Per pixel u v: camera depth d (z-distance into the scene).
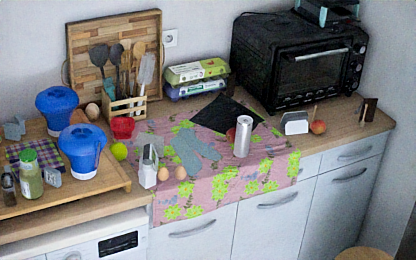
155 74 2.547
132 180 2.108
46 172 1.950
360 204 2.817
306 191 2.525
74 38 2.282
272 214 2.488
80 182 1.994
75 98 2.148
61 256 1.957
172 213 2.141
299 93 2.537
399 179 2.641
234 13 2.630
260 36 2.441
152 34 2.452
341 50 2.470
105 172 2.051
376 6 2.527
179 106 2.548
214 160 2.240
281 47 2.377
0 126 2.321
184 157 2.237
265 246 2.590
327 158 2.478
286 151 2.323
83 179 2.006
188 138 2.344
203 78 2.561
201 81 2.602
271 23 2.546
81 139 1.921
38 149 2.122
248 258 2.574
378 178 2.770
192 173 2.160
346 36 2.536
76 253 1.985
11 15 2.109
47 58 2.283
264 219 2.478
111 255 2.076
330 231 2.805
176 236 2.225
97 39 2.335
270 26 2.517
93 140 1.924
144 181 2.059
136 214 2.064
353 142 2.498
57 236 1.936
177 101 2.582
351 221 2.858
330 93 2.640
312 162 2.439
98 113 2.381
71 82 2.329
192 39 2.591
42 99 2.113
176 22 2.502
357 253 2.300
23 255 1.867
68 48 2.267
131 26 2.385
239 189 2.259
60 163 2.063
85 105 2.441
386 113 2.630
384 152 2.696
